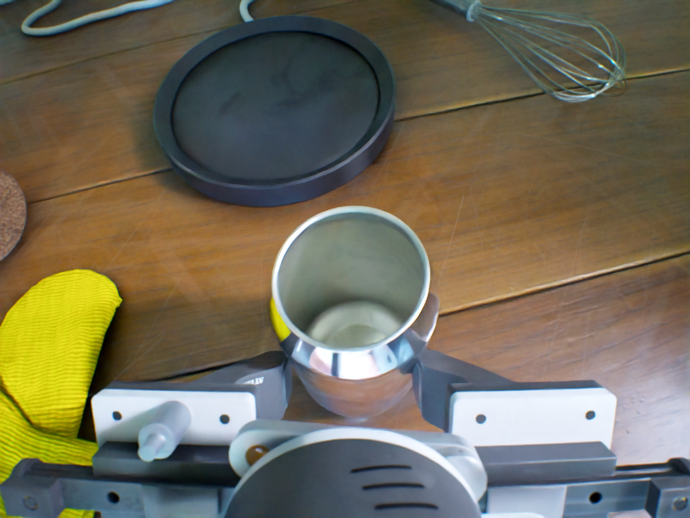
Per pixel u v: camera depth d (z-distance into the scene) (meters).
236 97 0.342
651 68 0.359
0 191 0.284
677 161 0.314
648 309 0.265
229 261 0.296
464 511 0.077
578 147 0.323
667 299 0.267
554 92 0.351
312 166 0.308
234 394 0.118
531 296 0.274
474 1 0.367
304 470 0.079
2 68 0.408
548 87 0.328
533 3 0.404
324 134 0.320
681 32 0.380
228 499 0.108
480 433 0.115
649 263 0.282
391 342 0.154
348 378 0.160
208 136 0.325
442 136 0.334
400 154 0.328
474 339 0.263
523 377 0.252
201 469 0.110
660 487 0.102
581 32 0.383
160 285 0.290
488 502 0.102
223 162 0.313
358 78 0.344
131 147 0.347
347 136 0.318
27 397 0.248
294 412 0.250
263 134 0.323
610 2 0.402
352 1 0.417
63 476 0.110
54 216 0.321
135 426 0.117
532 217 0.298
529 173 0.315
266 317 0.277
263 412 0.165
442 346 0.263
